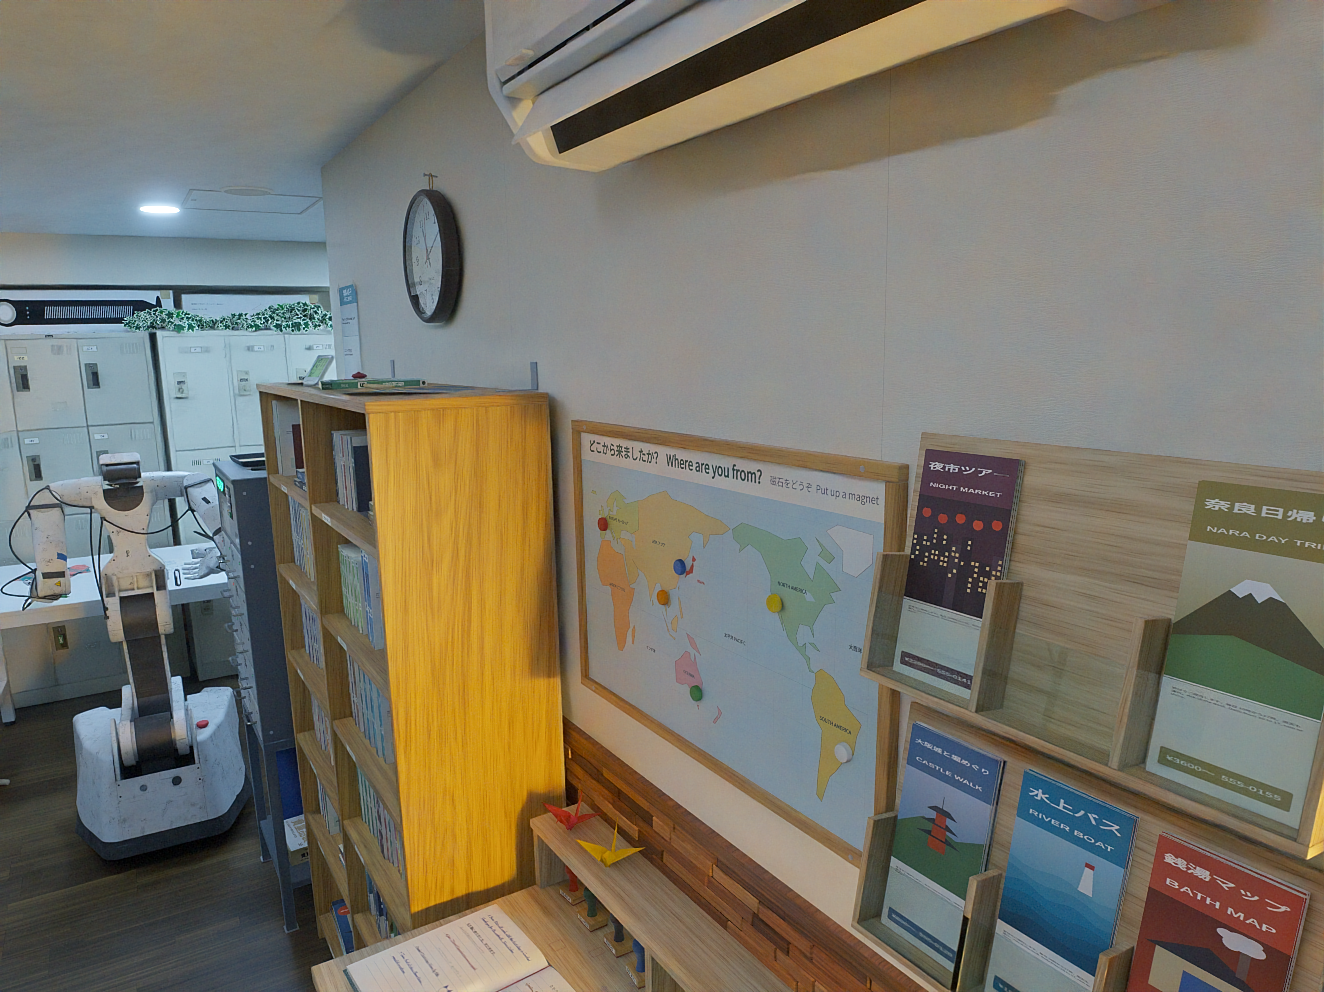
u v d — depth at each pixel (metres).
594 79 0.900
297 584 2.070
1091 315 0.672
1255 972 0.580
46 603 3.270
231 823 2.974
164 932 2.499
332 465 1.793
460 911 1.506
